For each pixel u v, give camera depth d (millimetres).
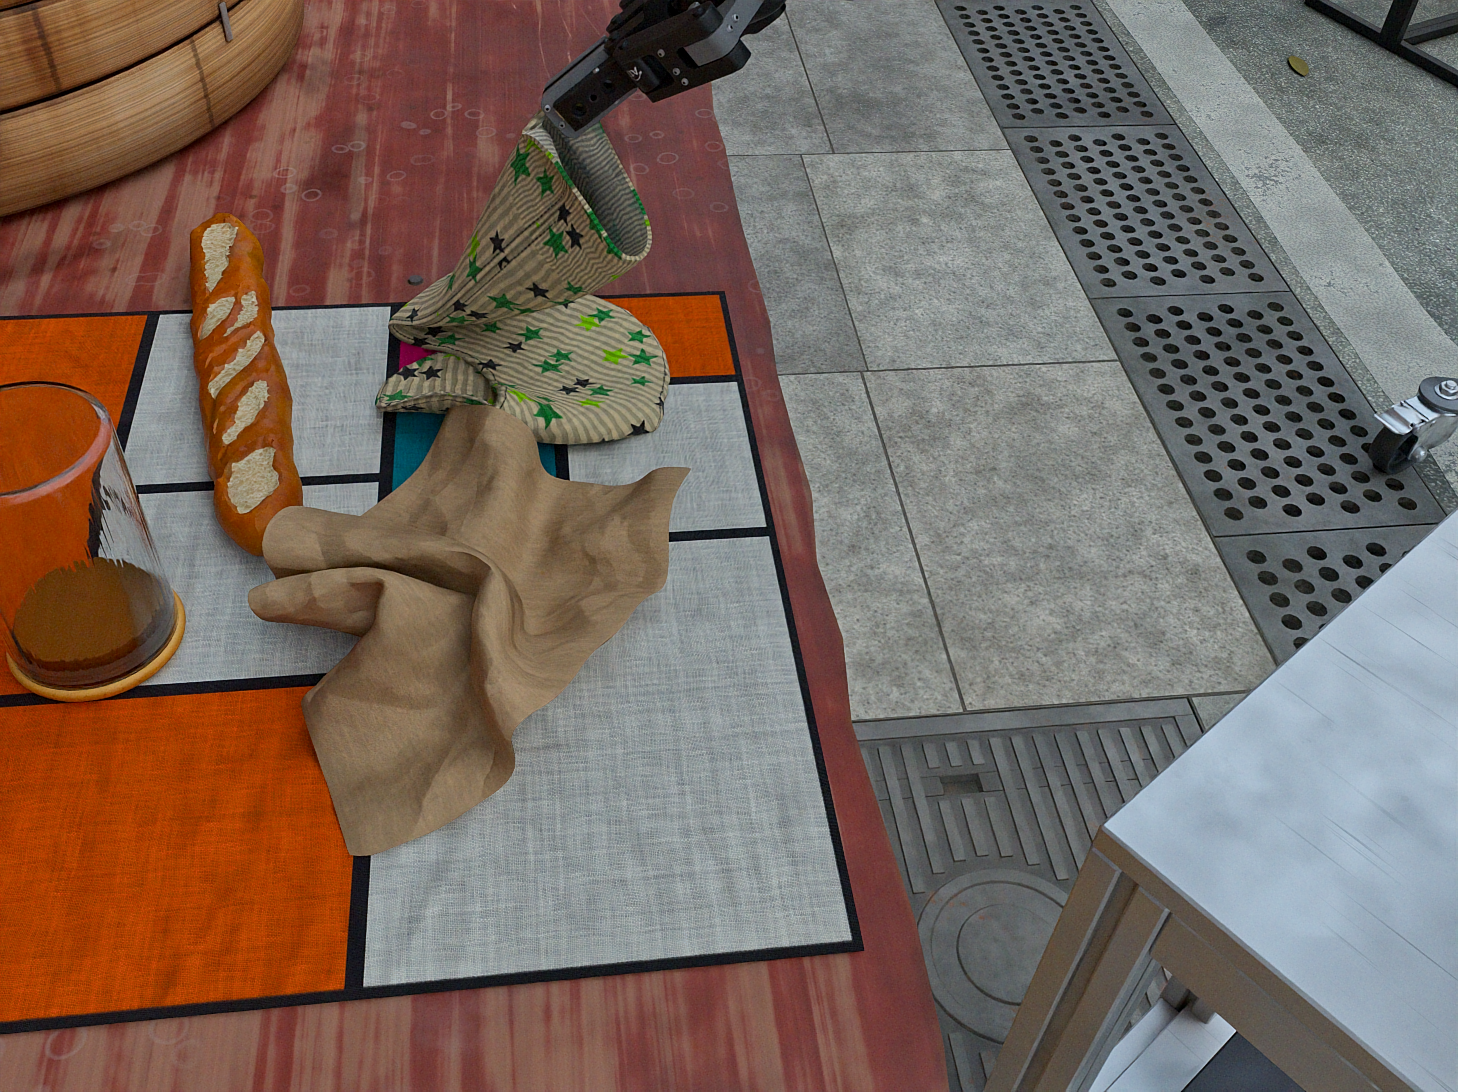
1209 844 561
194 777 524
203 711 546
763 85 2354
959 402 1789
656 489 608
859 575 1566
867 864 515
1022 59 2469
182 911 486
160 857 500
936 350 1863
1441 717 614
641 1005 472
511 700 500
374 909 490
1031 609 1542
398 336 713
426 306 689
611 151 590
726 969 483
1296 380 1903
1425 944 535
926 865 1311
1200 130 2320
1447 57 2559
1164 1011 1066
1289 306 1977
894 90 2364
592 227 587
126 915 484
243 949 477
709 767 540
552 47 952
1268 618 1551
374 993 468
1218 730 602
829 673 578
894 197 2126
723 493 648
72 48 734
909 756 1394
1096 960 625
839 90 2355
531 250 618
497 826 516
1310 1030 528
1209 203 2172
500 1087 450
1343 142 2316
